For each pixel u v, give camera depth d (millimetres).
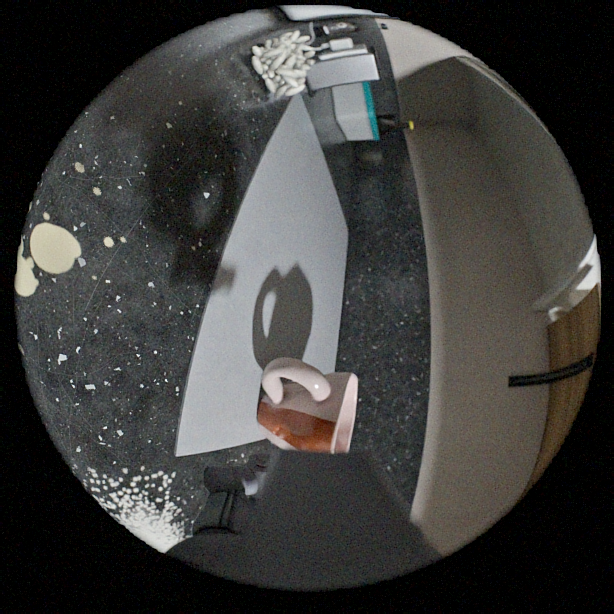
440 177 609
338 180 514
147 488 87
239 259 181
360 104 470
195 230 138
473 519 252
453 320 454
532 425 297
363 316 513
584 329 204
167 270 120
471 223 521
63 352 62
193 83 111
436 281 500
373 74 280
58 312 61
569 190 210
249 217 191
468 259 491
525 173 393
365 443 406
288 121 252
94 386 75
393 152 693
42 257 51
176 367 125
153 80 80
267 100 205
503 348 391
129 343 96
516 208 485
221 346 161
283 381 255
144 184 99
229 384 168
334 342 469
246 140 181
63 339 63
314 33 356
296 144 278
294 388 201
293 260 278
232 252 172
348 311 529
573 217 225
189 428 126
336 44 248
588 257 171
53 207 52
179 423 120
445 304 474
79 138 53
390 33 400
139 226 100
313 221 344
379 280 533
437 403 403
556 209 291
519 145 371
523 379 334
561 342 290
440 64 467
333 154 475
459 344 431
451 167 611
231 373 171
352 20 368
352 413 242
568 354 256
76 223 67
